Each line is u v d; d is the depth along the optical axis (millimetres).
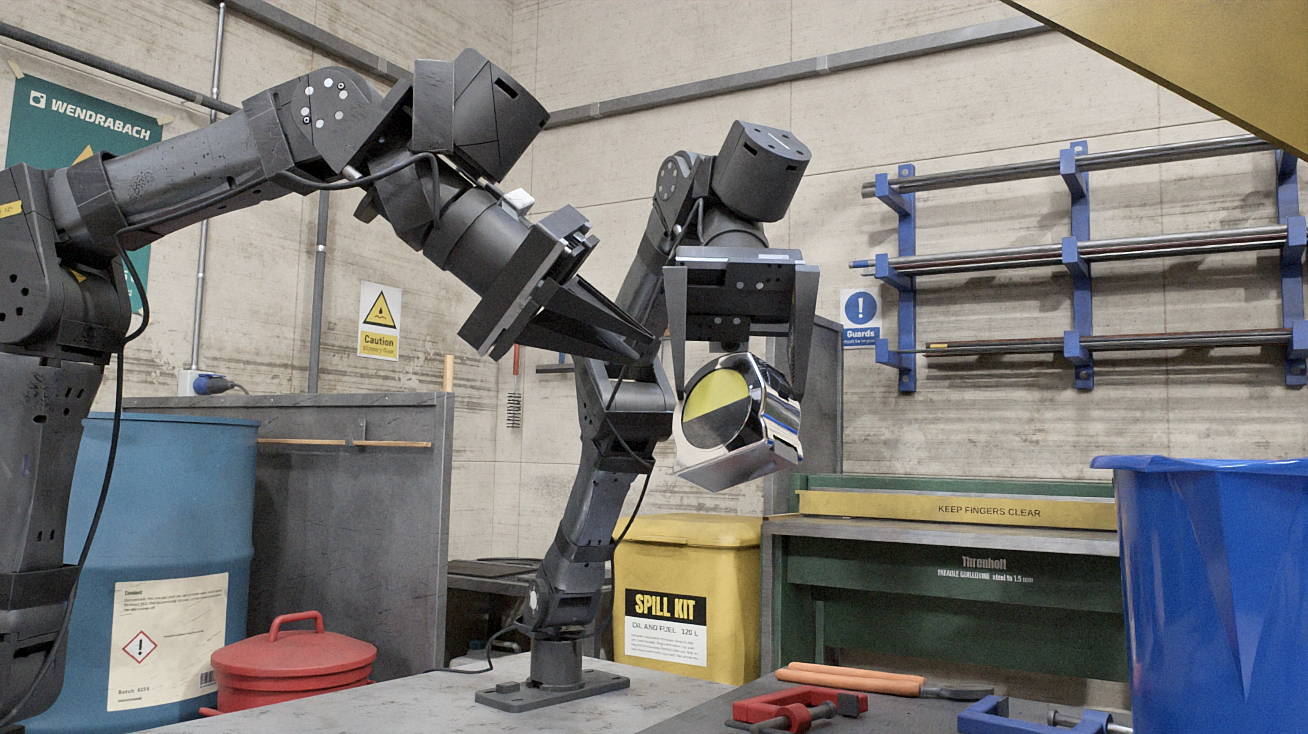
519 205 689
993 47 3159
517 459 4047
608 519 1034
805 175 3475
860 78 3397
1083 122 2988
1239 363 2706
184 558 1855
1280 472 488
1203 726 533
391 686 1123
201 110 2954
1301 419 2614
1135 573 591
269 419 2345
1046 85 3058
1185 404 2768
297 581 2235
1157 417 2803
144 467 1813
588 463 1001
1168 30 369
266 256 3143
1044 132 3048
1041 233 3026
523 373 4075
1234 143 2566
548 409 3986
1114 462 586
